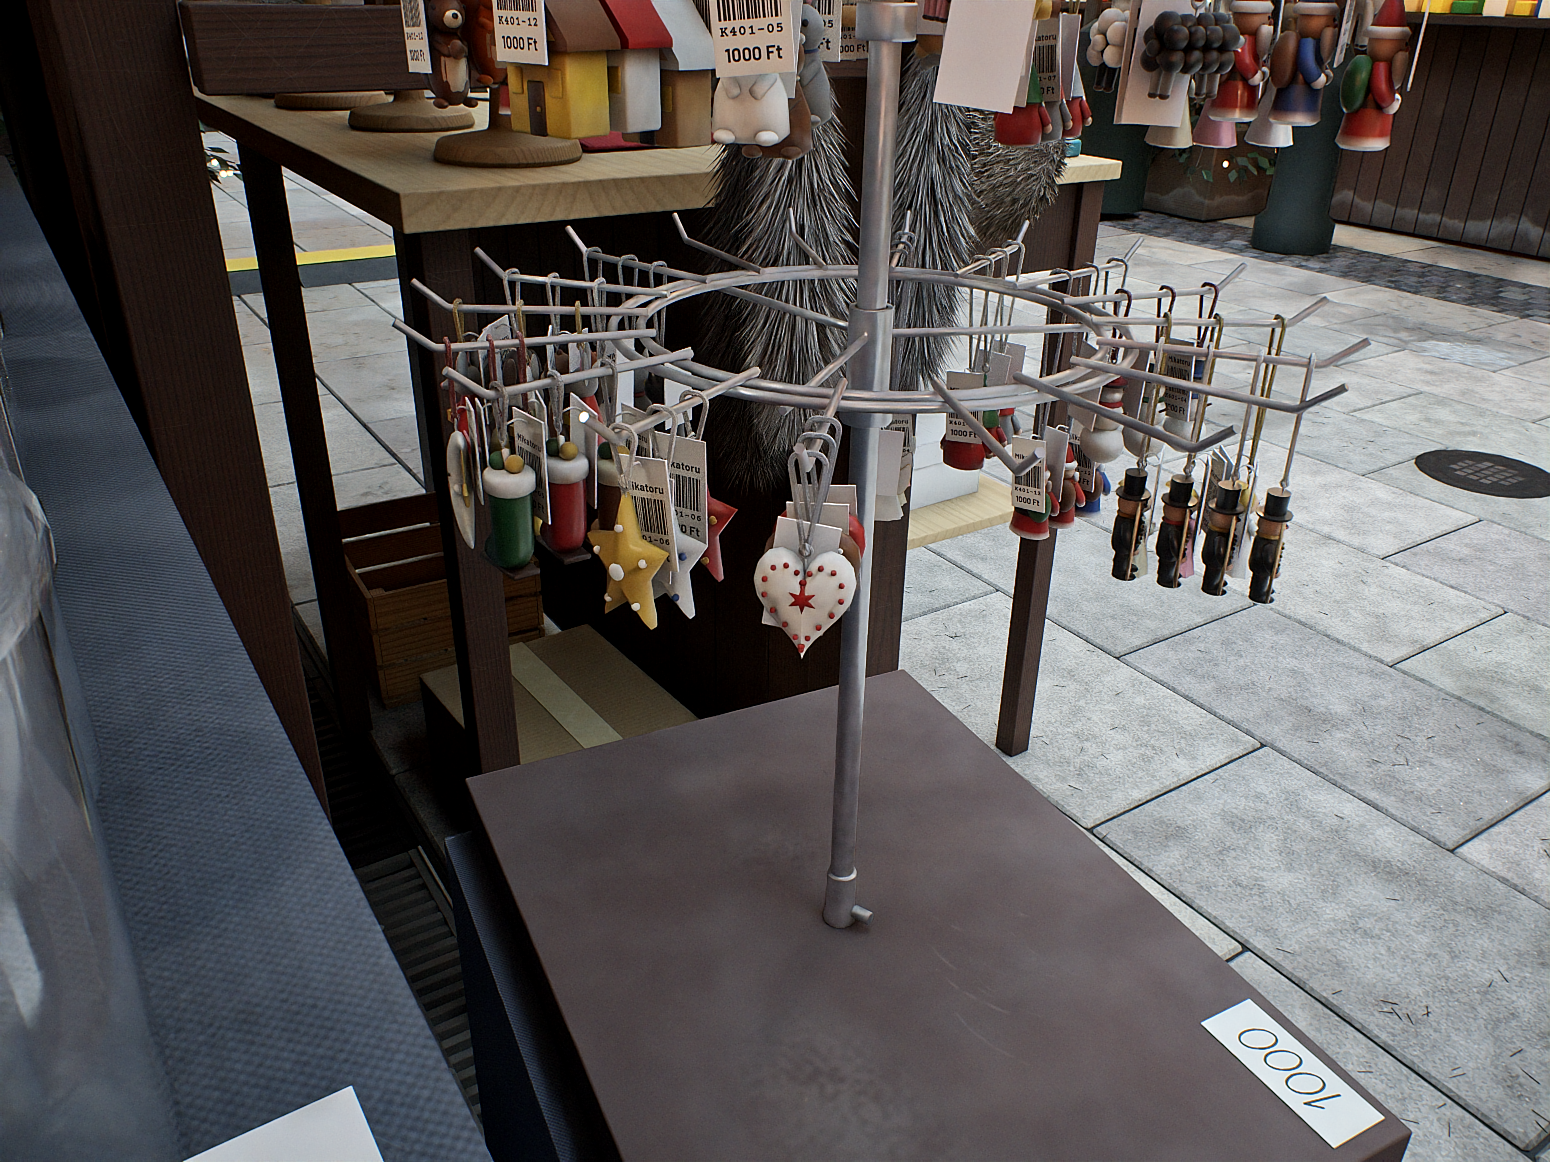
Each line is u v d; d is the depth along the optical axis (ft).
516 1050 1.955
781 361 2.879
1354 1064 4.199
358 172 3.110
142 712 0.783
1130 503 1.531
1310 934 4.775
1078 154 4.698
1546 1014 4.425
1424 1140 3.927
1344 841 5.304
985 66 0.903
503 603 3.546
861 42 1.784
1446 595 7.502
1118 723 6.115
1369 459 9.657
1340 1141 1.643
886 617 3.990
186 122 2.527
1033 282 1.747
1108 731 6.048
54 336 1.567
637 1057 1.749
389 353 11.757
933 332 1.578
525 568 1.318
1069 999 1.866
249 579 2.980
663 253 4.588
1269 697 6.373
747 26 0.899
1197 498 1.665
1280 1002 4.449
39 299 1.738
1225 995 1.880
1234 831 5.350
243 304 13.354
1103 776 5.702
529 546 1.305
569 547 1.347
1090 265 1.827
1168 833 5.328
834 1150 1.616
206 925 0.610
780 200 2.750
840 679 1.801
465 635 3.522
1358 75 1.183
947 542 8.057
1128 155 18.722
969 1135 1.642
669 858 2.145
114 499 1.094
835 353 2.978
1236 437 10.063
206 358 2.727
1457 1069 4.190
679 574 1.248
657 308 1.620
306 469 5.234
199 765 0.733
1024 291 1.729
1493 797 5.619
